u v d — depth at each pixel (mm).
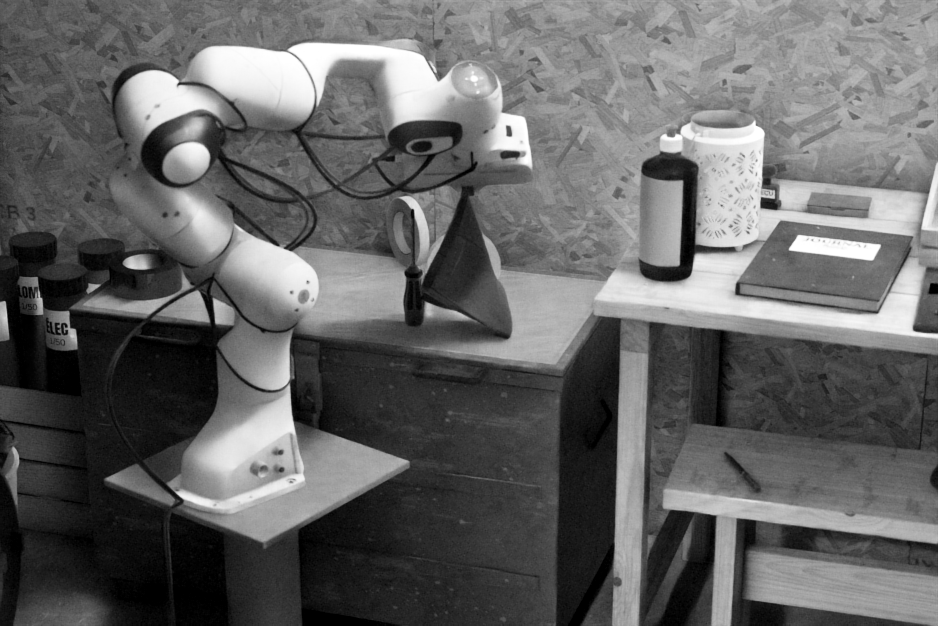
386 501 3440
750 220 3310
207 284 3069
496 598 3446
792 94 3519
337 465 3234
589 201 3708
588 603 3693
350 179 3093
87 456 3595
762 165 3412
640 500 3183
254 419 3119
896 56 3439
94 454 3589
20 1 3909
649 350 3089
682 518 3597
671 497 3155
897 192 3506
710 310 3011
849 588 3254
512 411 3302
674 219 3071
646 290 3085
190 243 2935
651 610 3670
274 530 3035
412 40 3049
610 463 3693
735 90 3547
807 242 3217
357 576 3516
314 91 2881
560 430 3296
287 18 3753
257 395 3110
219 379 3133
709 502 3140
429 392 3335
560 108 3657
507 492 3358
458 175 3103
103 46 3891
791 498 3125
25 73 3966
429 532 3437
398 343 3338
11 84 3985
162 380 3486
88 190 4022
